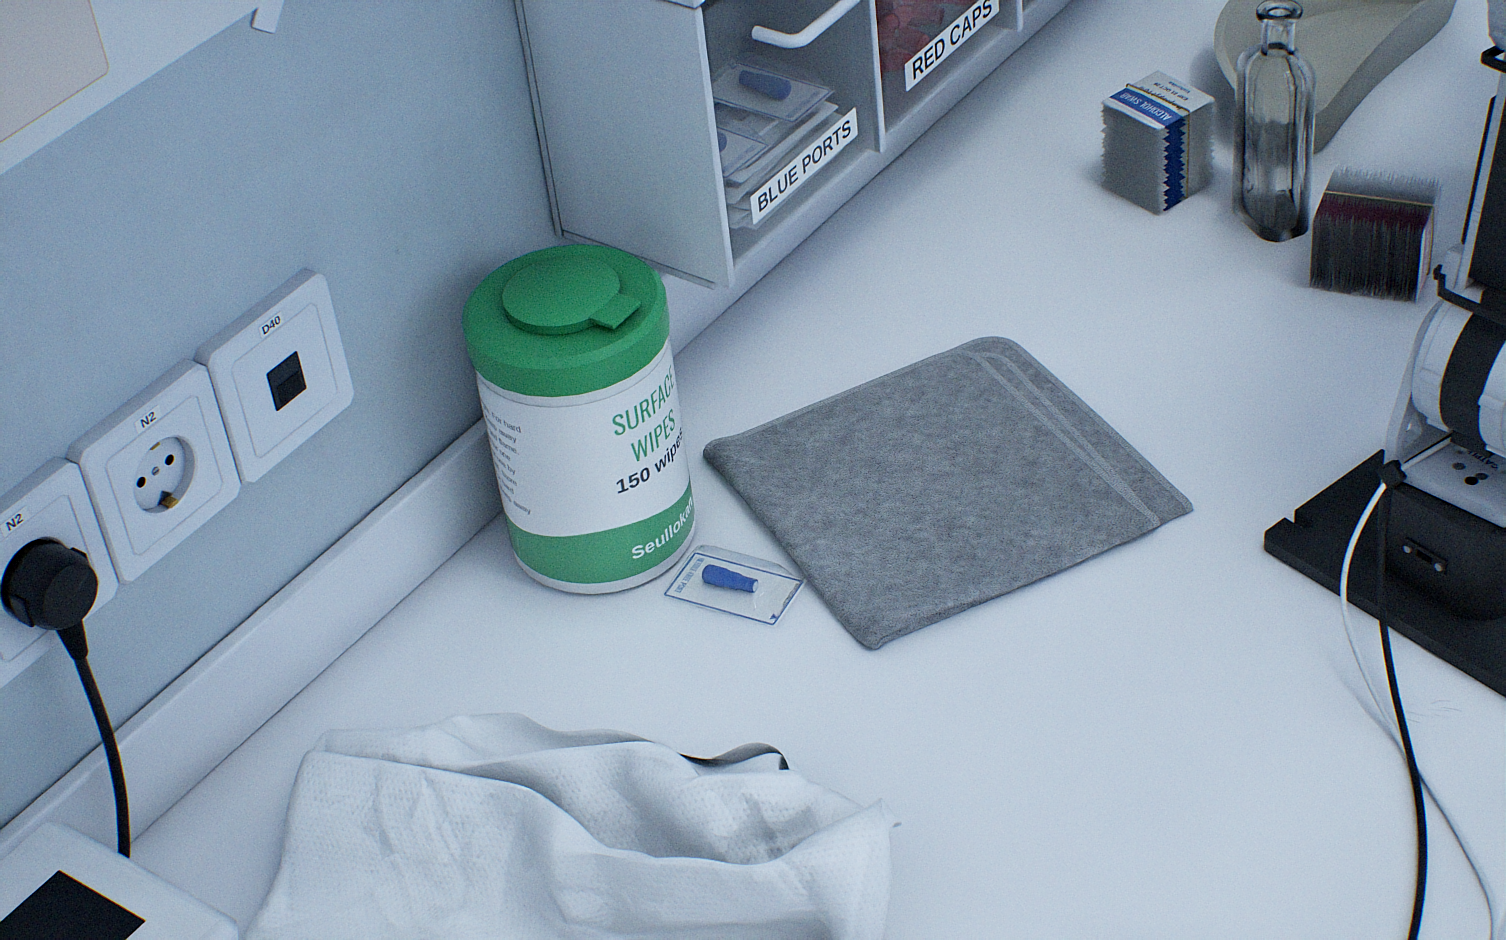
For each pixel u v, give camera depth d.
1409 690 1.301
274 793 1.321
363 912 1.239
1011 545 1.399
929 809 1.270
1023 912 1.215
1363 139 1.681
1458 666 1.307
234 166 1.228
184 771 1.318
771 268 1.630
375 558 1.391
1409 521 1.321
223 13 1.188
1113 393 1.505
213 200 1.223
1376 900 1.200
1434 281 1.557
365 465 1.381
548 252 1.380
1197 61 1.773
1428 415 1.294
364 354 1.351
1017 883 1.229
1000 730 1.306
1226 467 1.445
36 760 1.247
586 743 1.299
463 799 1.235
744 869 1.154
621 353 1.314
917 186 1.689
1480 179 1.244
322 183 1.282
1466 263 1.266
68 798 1.253
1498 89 1.220
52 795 1.251
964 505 1.428
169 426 1.231
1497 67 1.192
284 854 1.263
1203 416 1.481
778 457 1.476
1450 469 1.312
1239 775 1.268
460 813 1.237
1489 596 1.309
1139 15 1.827
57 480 1.182
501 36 1.359
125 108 1.159
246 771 1.336
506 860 1.238
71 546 1.203
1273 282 1.572
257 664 1.338
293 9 1.226
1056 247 1.622
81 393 1.193
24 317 1.150
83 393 1.194
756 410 1.525
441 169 1.354
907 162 1.711
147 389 1.224
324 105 1.265
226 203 1.231
